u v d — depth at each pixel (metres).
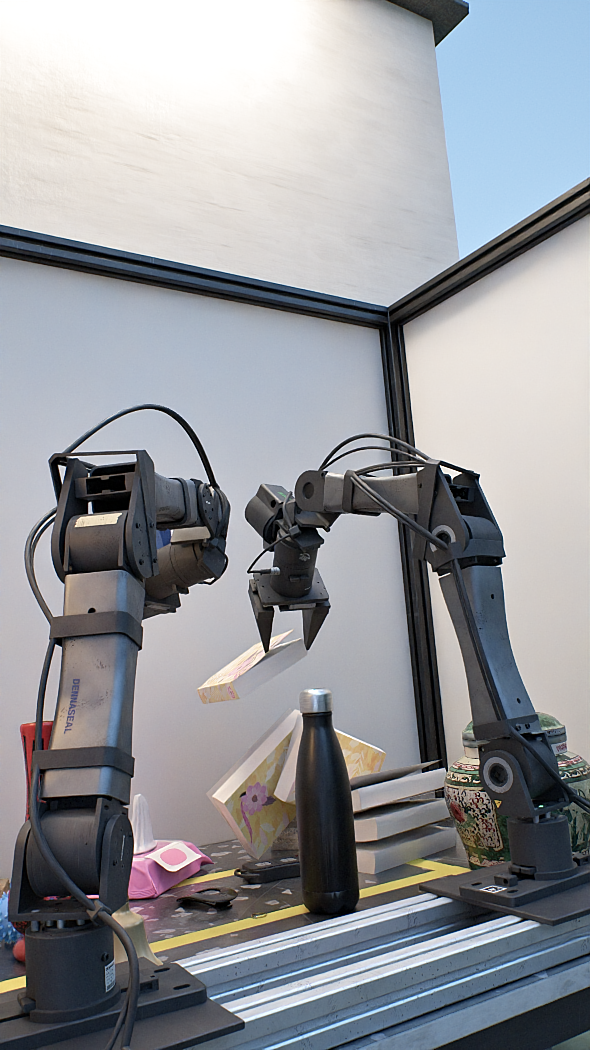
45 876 0.629
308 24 2.118
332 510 1.130
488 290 1.682
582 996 0.785
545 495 1.542
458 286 1.734
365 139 2.148
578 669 1.467
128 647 0.724
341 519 1.760
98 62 1.775
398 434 1.846
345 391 1.832
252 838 1.311
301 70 2.075
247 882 1.182
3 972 0.879
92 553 0.749
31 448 1.437
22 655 1.364
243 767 1.318
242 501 1.640
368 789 1.212
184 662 1.512
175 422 1.595
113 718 0.687
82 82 1.746
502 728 0.903
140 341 1.587
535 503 1.562
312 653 1.660
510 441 1.619
